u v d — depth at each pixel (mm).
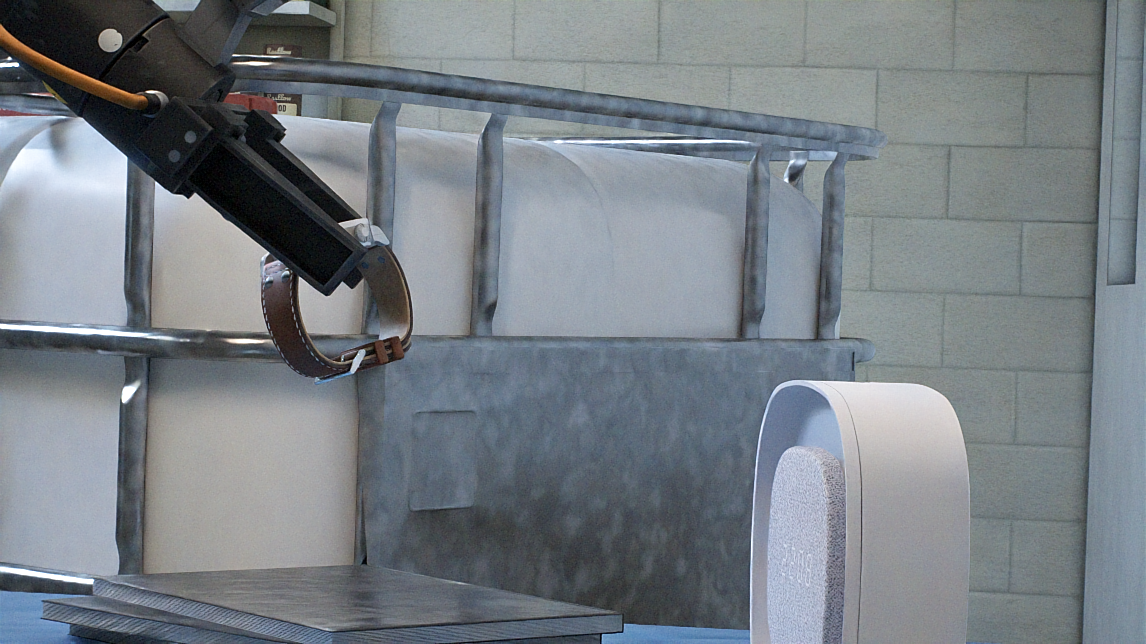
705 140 3137
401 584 1412
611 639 1434
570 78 7558
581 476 2486
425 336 2324
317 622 1247
